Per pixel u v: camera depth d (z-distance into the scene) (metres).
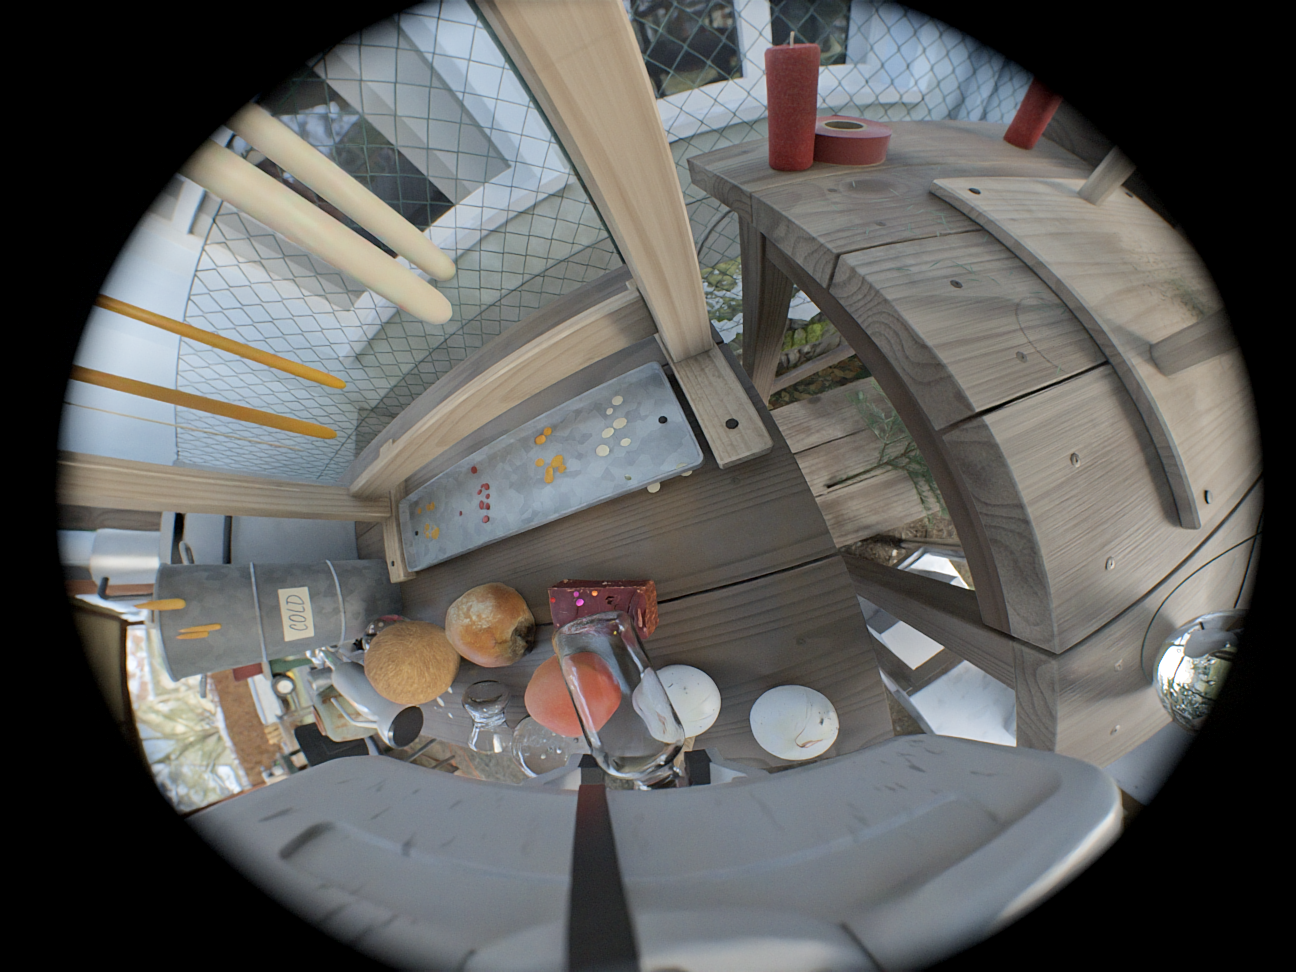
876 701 0.155
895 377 0.166
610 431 0.243
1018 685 0.077
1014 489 0.078
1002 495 0.085
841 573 0.180
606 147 0.055
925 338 0.094
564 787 0.065
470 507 0.290
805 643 0.180
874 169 0.105
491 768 1.084
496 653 0.205
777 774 0.056
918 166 0.092
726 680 0.192
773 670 0.183
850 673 0.166
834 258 0.115
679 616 0.211
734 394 0.195
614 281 0.277
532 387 0.221
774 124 0.090
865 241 0.105
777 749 0.134
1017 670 0.079
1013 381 0.078
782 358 0.827
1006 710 0.202
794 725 0.134
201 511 0.109
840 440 0.645
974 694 0.229
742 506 0.207
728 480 0.213
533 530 0.262
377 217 0.062
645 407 0.238
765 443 0.185
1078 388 0.064
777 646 0.186
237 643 0.118
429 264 0.097
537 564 0.256
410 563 0.306
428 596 0.307
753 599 0.196
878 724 0.150
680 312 0.156
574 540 0.247
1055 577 0.064
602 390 0.244
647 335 0.201
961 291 0.087
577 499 0.246
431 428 0.220
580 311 0.285
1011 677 0.104
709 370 0.203
